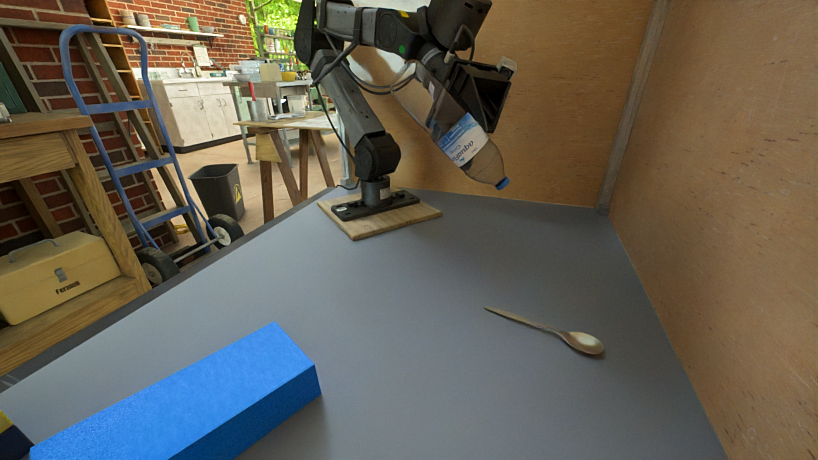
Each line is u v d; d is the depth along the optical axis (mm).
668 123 465
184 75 4704
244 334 386
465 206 737
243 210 2542
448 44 431
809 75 240
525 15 610
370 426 286
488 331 388
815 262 213
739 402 259
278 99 3388
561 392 315
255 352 306
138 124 1705
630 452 265
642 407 300
